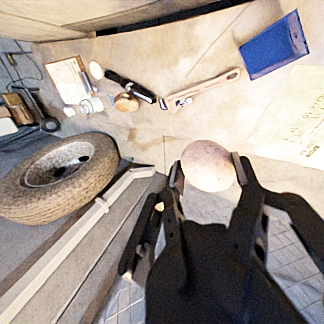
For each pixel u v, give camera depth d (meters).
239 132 0.420
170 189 0.134
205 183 0.133
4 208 1.059
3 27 0.509
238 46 0.336
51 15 0.387
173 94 0.469
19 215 1.041
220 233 0.090
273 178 0.989
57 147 1.614
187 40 0.381
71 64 0.658
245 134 0.414
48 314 0.799
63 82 0.757
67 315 0.791
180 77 0.432
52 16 0.394
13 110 2.024
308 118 0.336
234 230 0.083
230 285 0.068
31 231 1.154
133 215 1.184
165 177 1.538
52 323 0.777
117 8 0.335
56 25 0.473
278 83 0.332
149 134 1.404
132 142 1.611
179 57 0.409
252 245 0.077
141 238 0.115
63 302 0.825
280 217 0.094
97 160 1.305
